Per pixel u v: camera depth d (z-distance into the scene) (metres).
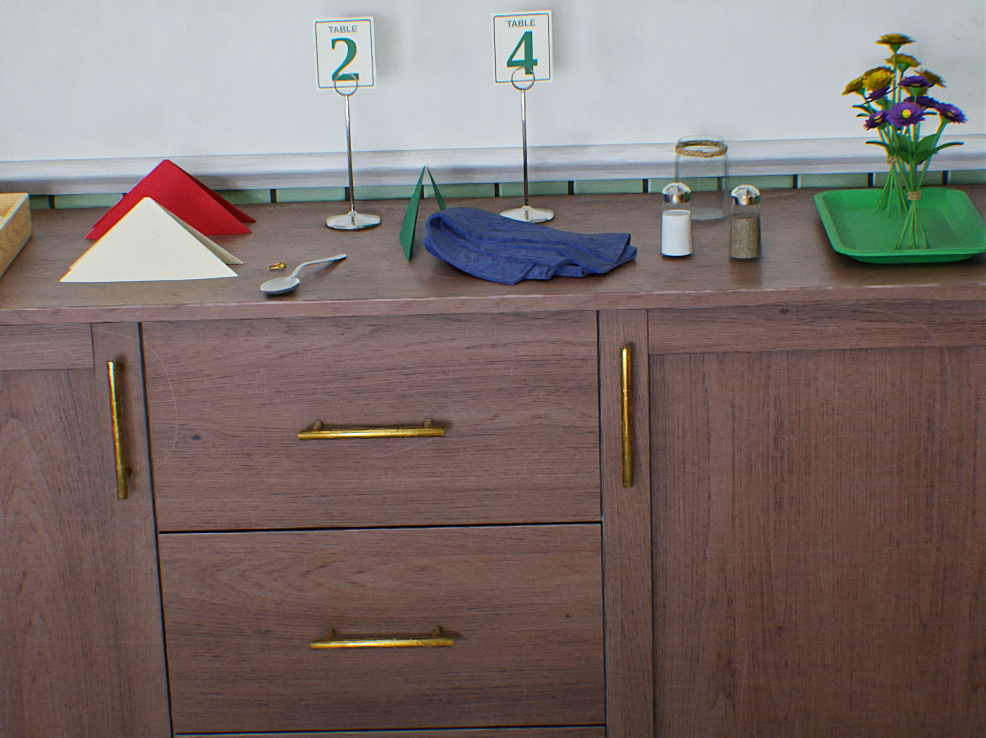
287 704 3.060
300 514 2.983
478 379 2.926
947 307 2.889
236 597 3.017
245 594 3.016
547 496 2.969
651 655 3.030
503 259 2.963
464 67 3.291
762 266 2.960
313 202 3.320
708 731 3.068
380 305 2.888
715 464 2.961
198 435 2.954
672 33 3.272
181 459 2.964
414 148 3.326
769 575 3.004
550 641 3.027
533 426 2.943
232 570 3.007
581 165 3.301
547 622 3.019
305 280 2.967
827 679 3.044
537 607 3.014
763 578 3.005
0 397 2.953
